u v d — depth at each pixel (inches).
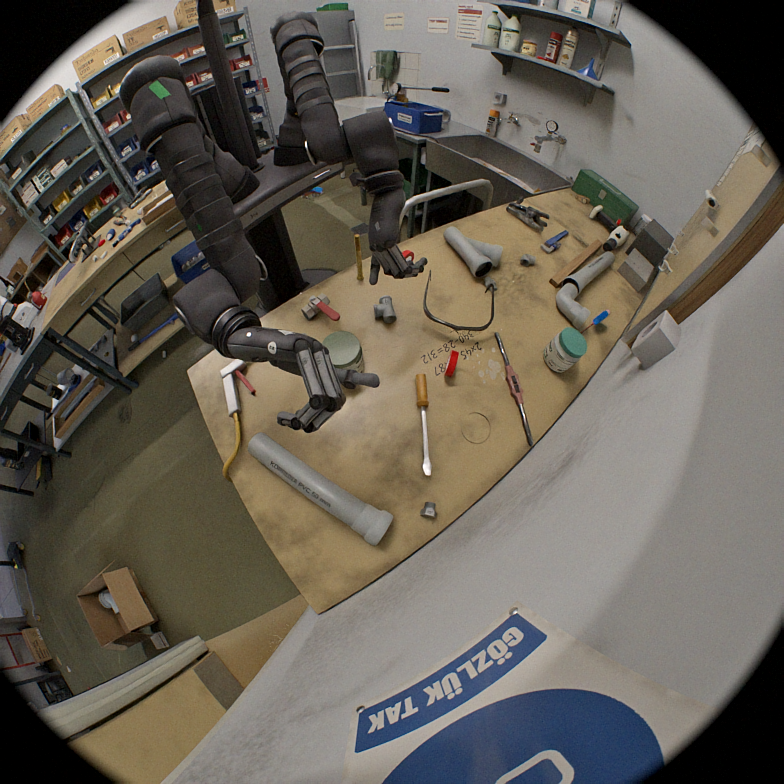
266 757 2.83
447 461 20.47
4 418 24.34
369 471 20.30
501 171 51.66
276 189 22.78
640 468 6.17
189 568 42.84
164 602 39.12
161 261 76.39
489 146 48.69
